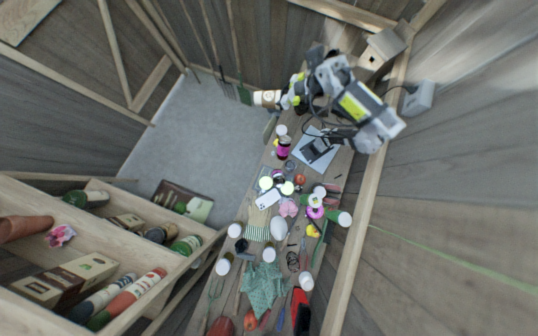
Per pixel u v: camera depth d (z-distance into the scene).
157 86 1.573
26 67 0.816
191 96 1.782
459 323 0.240
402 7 0.685
